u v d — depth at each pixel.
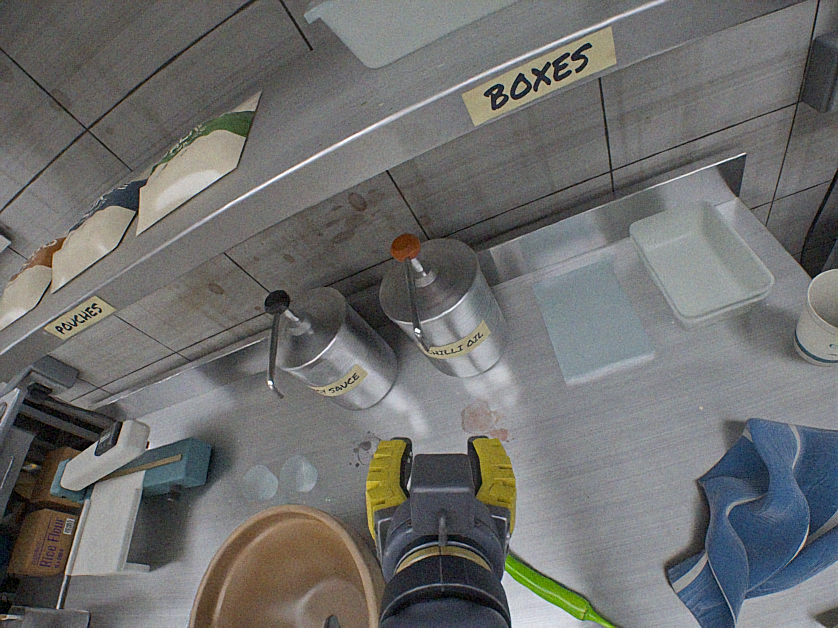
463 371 0.611
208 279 0.664
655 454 0.459
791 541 0.332
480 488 0.195
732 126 0.527
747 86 0.479
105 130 0.443
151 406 0.919
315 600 0.520
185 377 0.833
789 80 0.472
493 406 0.585
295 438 0.706
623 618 0.383
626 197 0.578
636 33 0.188
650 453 0.462
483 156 0.542
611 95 0.485
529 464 0.518
